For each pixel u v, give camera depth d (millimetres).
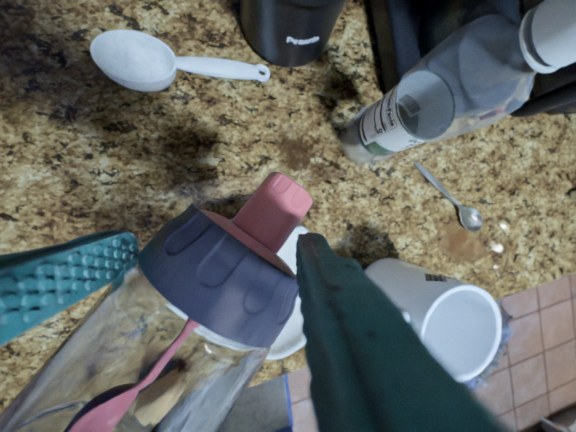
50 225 227
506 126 341
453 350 223
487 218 341
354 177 293
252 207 98
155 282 71
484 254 341
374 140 221
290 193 98
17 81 216
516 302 1566
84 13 225
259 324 77
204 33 249
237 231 86
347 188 292
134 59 231
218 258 74
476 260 339
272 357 222
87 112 229
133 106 238
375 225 302
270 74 265
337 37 280
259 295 76
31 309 56
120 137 236
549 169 362
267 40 228
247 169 264
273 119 268
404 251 313
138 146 240
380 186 301
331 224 289
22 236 222
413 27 257
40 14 218
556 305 1648
